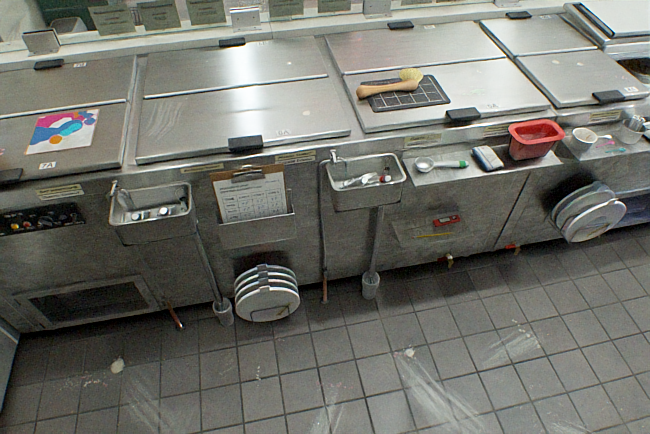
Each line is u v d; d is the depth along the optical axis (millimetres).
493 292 1989
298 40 1704
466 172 1388
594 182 1678
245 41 1733
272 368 1759
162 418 1630
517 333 1855
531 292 1988
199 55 1632
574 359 1775
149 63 1597
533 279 2033
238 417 1634
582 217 1666
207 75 1538
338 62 1593
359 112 1390
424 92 1459
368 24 1786
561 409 1644
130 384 1714
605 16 1736
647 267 2073
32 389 1696
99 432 1594
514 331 1861
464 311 1926
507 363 1768
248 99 1439
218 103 1425
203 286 1745
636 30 1677
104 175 1242
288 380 1728
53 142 1297
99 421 1620
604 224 1754
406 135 1359
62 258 1453
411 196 1590
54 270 1490
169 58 1619
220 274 1707
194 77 1530
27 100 1449
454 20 1850
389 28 1770
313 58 1612
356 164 1391
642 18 1737
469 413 1640
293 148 1316
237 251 1621
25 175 1209
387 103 1416
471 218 1776
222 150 1291
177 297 1765
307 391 1699
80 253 1453
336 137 1350
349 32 1747
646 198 2078
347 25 1771
